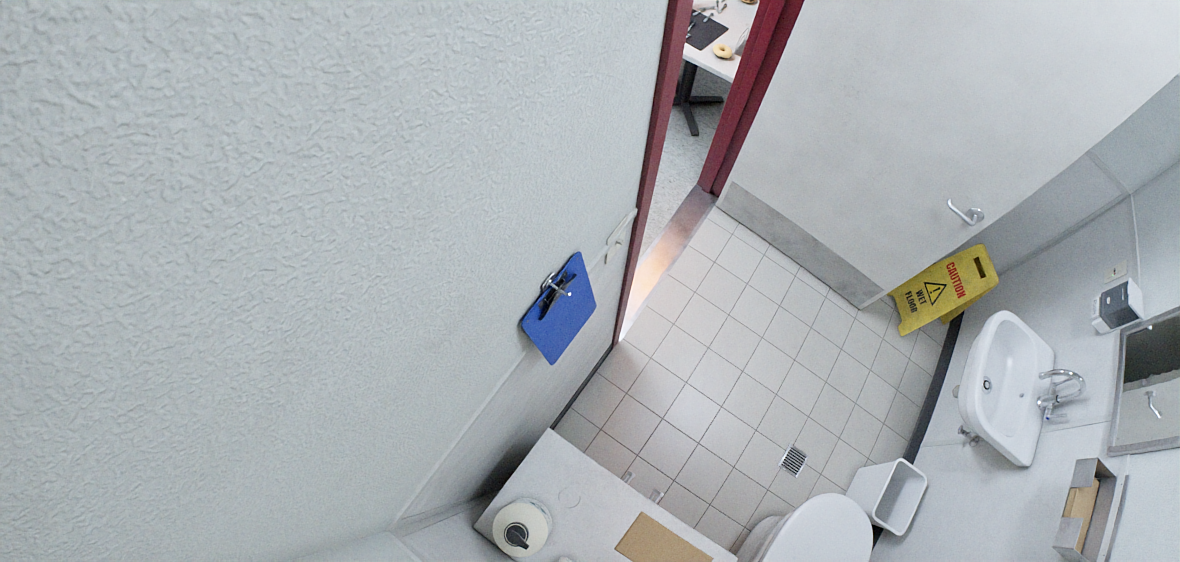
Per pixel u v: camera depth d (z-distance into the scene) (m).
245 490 0.284
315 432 0.342
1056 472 0.886
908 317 1.979
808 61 1.267
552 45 0.326
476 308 0.506
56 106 0.078
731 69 1.690
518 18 0.272
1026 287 1.496
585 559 0.988
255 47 0.140
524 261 0.551
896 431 1.863
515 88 0.323
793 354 2.016
